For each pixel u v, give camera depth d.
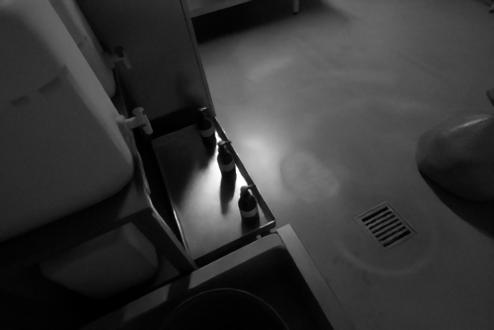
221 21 2.119
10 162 0.357
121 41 0.854
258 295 0.788
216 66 1.717
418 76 1.459
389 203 1.008
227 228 0.851
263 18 2.081
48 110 0.340
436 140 0.955
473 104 1.287
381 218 0.975
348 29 1.848
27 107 0.325
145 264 0.707
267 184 1.115
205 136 1.039
